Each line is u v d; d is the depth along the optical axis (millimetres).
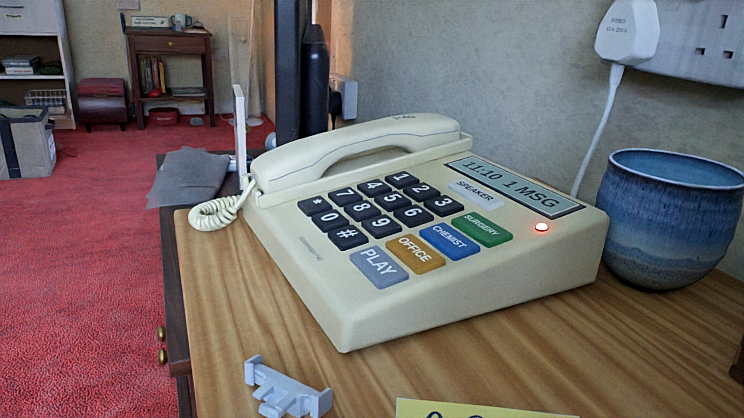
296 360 283
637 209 338
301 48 622
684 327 333
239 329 306
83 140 3185
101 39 3581
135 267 1812
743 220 412
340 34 1244
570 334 319
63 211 2210
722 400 272
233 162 1130
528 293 335
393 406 255
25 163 2498
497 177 408
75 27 3500
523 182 396
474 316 331
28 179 2532
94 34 3555
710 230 325
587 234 341
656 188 328
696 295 371
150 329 1494
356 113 1194
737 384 284
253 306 329
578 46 554
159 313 1569
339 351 285
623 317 340
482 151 738
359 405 255
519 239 325
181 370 564
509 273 319
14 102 3507
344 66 1239
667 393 274
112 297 1634
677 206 324
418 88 900
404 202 377
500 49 678
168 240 819
